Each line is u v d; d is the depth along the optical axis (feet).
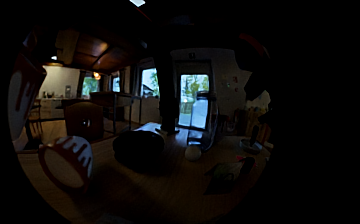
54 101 5.434
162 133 1.075
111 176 0.318
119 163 0.451
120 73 10.613
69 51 4.523
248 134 1.586
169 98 0.956
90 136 1.556
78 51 5.669
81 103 1.475
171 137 0.936
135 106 9.479
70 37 2.780
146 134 0.645
